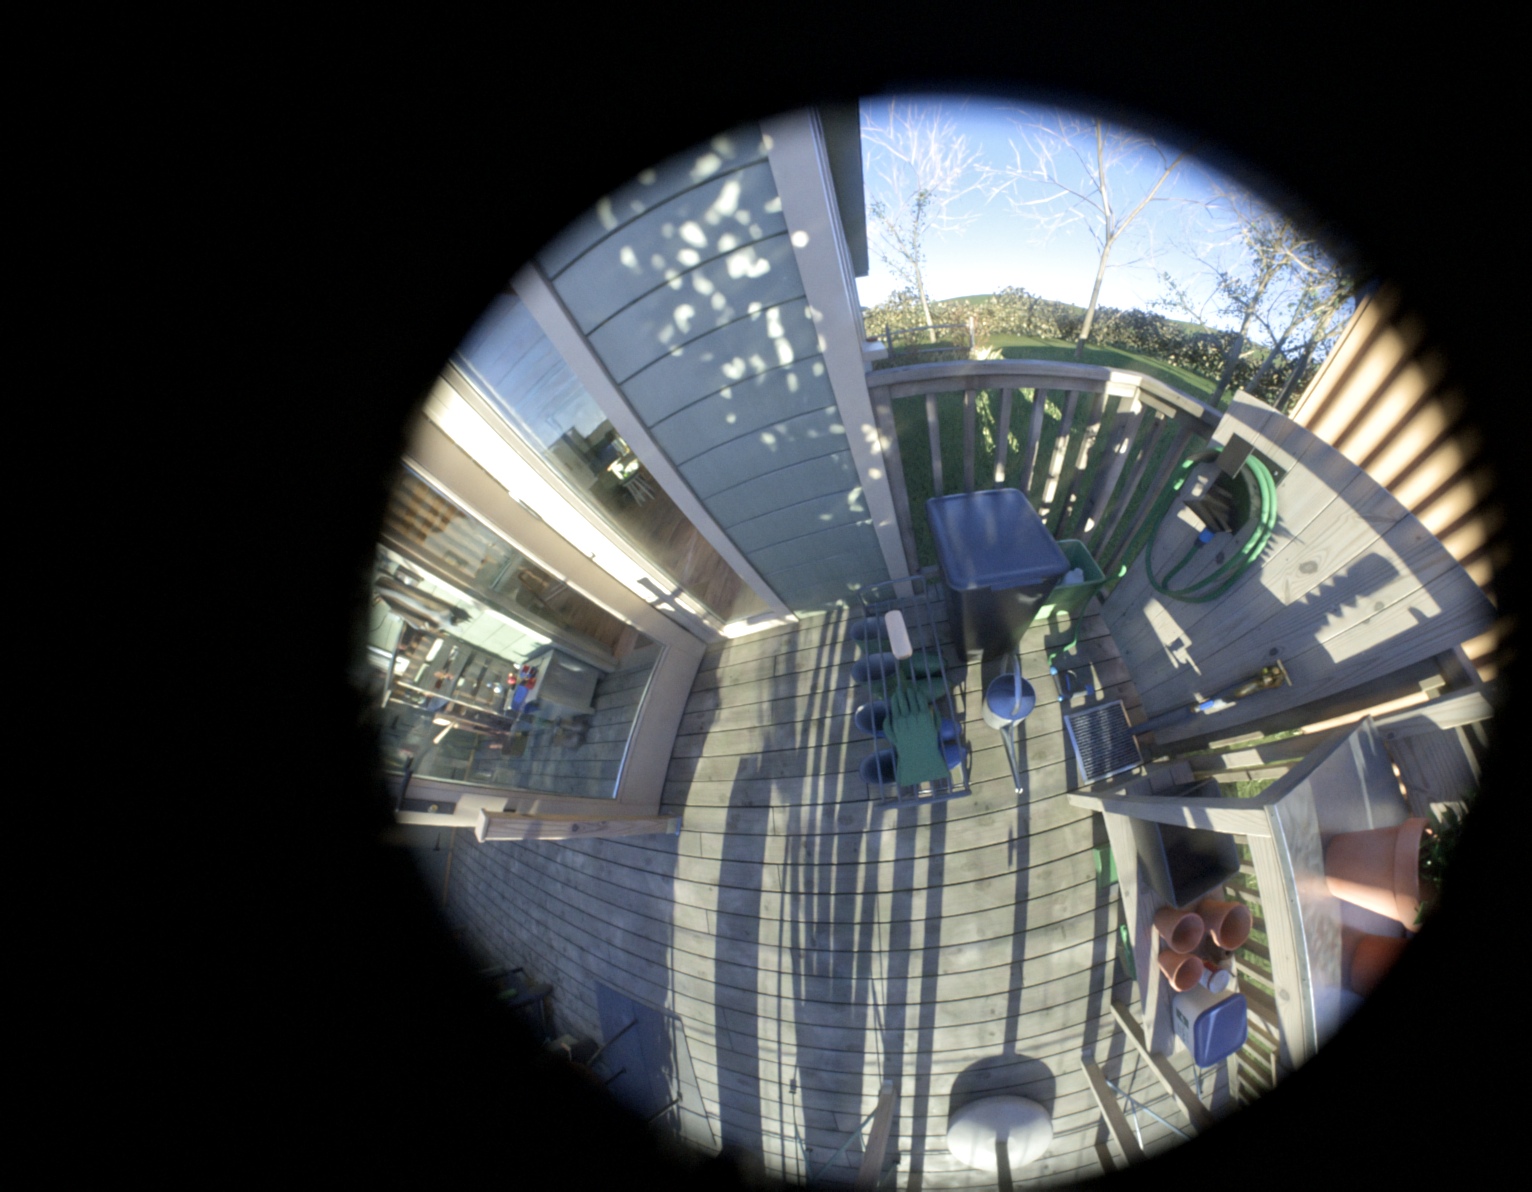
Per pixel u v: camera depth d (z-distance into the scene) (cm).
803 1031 49.3
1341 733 22.5
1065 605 120.1
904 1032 50.9
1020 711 88.7
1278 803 18.0
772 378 46.7
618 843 84.5
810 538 97.0
